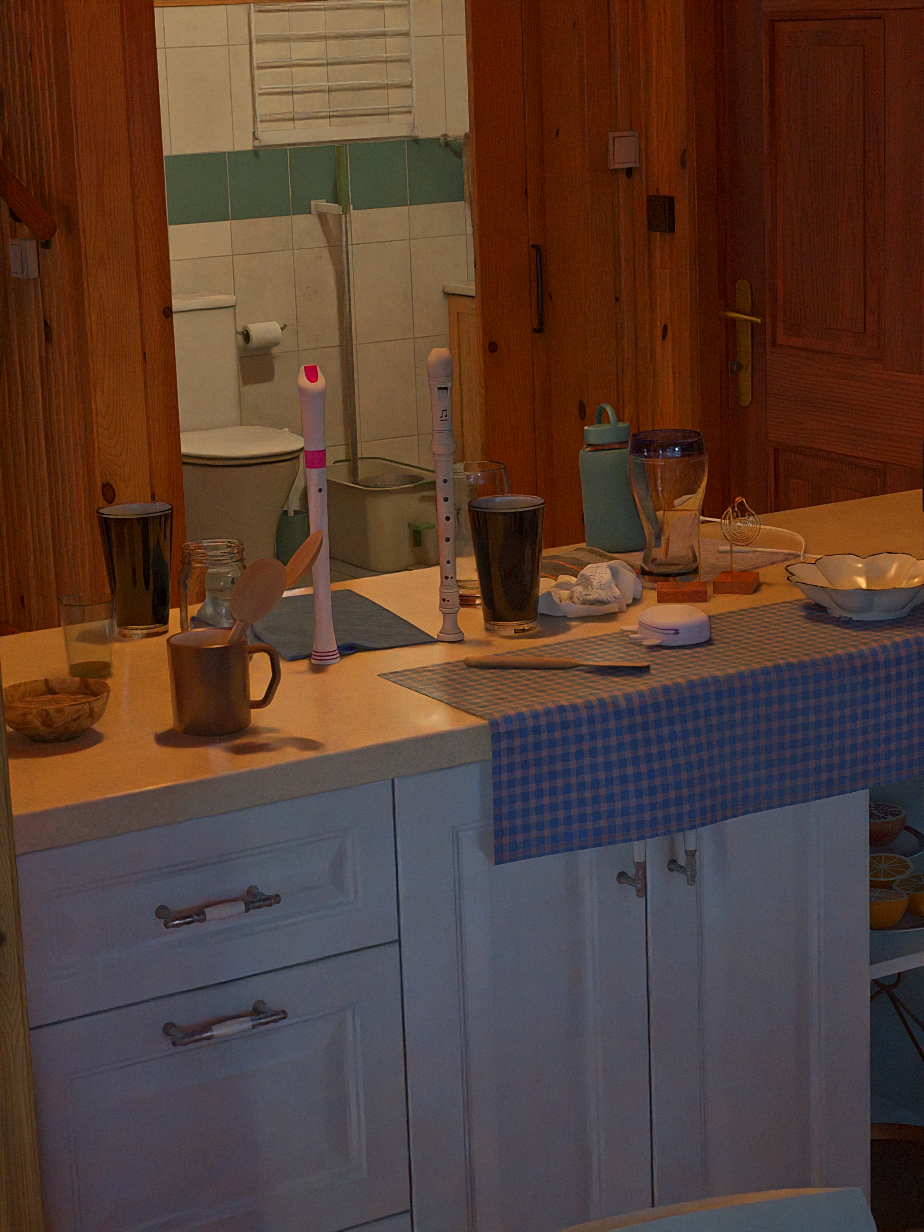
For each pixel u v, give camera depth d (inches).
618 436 134.03
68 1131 99.32
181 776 98.96
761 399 191.57
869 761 115.04
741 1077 115.96
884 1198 131.73
